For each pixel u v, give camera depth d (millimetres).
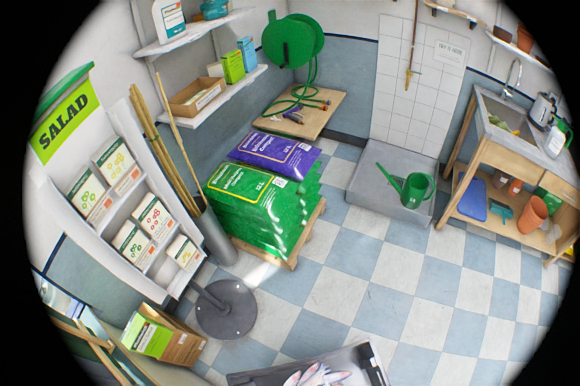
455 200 1366
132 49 663
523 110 1104
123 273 546
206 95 895
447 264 1466
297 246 1536
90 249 430
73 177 356
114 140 409
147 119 780
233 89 985
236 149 1399
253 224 1323
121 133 422
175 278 763
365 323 1303
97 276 790
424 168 1943
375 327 1281
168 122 904
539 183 912
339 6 1306
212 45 1044
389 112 1783
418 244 1582
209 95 911
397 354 1159
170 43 619
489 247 1489
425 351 1139
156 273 680
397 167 1963
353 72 1673
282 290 1466
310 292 1449
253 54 1054
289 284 1488
